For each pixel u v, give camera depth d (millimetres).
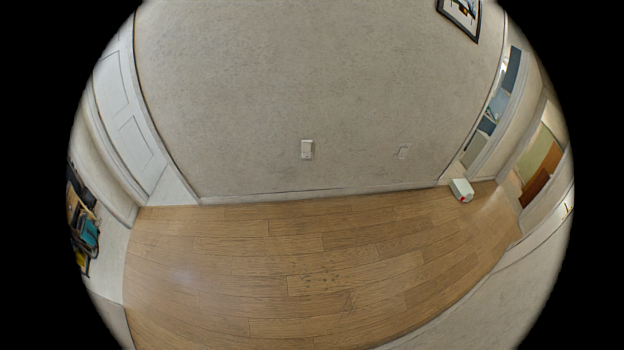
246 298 666
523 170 1792
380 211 1098
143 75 237
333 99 602
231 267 766
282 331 574
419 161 994
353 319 639
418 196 1214
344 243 934
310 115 650
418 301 677
